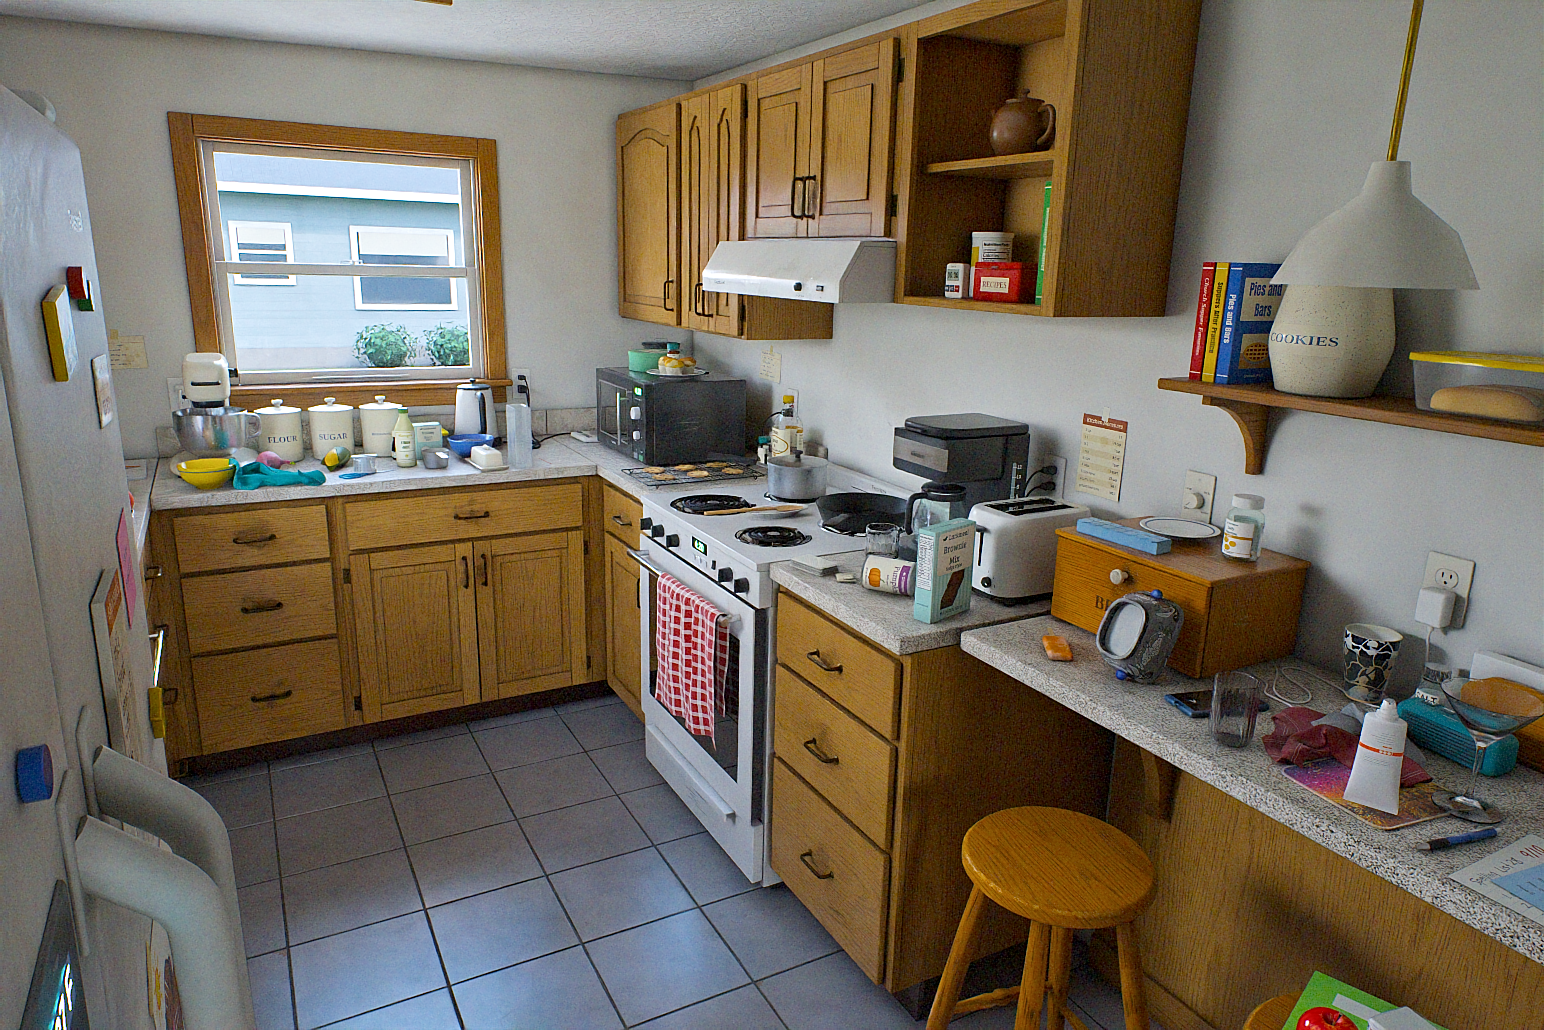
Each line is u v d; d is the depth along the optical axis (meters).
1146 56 1.883
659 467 3.309
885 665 1.984
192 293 3.253
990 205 2.420
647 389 3.293
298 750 3.252
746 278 2.687
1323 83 1.732
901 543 2.405
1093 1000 2.270
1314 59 1.742
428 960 2.337
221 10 2.791
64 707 0.498
